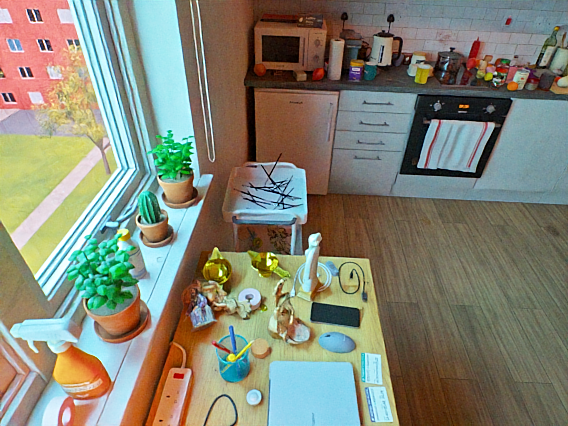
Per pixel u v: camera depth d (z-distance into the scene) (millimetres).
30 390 698
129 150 1165
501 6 2506
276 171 1703
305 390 910
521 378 1741
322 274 1244
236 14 1941
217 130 1621
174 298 1127
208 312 1034
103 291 695
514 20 2548
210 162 1517
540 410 1625
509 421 1585
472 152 2437
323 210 2734
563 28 2573
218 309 1097
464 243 2490
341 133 2518
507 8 2512
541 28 2571
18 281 652
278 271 1179
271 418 856
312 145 2568
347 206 2782
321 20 2270
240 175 1718
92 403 716
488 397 1666
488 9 2521
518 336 1924
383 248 2428
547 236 2573
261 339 1022
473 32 2616
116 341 807
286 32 2289
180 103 1182
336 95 2342
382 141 2543
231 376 924
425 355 1824
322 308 1123
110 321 766
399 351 1837
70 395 702
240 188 1644
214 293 1097
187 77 1149
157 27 1041
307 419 856
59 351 623
